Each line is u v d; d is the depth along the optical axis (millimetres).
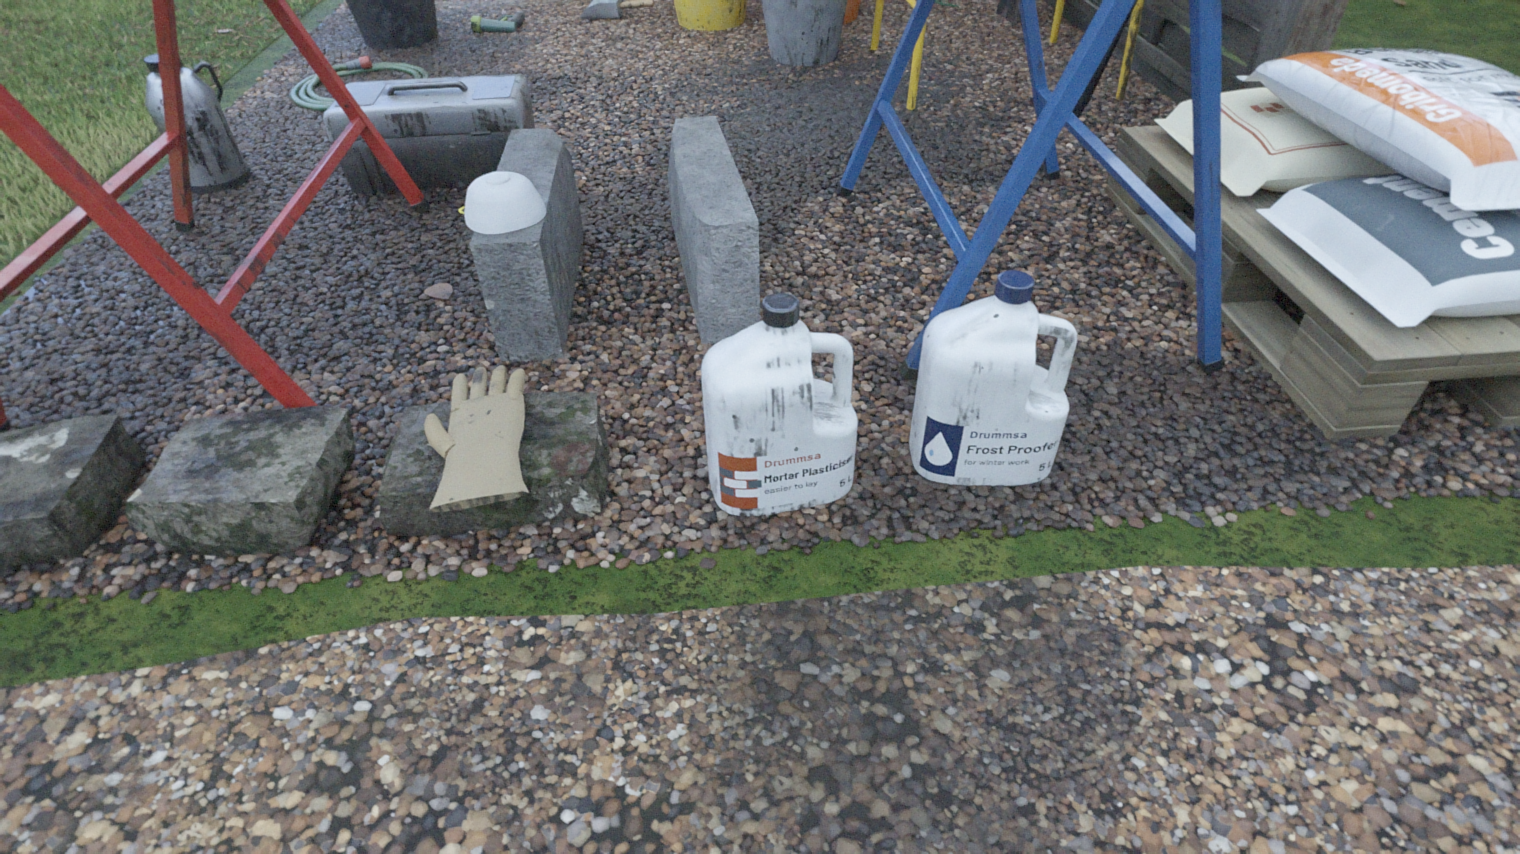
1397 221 1169
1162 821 780
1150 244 1605
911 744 840
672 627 951
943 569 1010
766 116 2123
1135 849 761
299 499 993
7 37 2747
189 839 778
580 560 1021
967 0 2930
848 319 1419
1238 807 788
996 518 1072
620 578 1006
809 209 1728
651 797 803
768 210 1727
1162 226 1269
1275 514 1071
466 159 1790
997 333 980
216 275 1560
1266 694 878
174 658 928
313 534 1066
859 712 868
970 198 1759
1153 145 1610
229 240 1655
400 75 2402
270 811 797
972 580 997
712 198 1302
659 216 1712
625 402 1253
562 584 1000
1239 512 1074
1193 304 1439
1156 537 1044
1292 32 1677
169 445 1064
